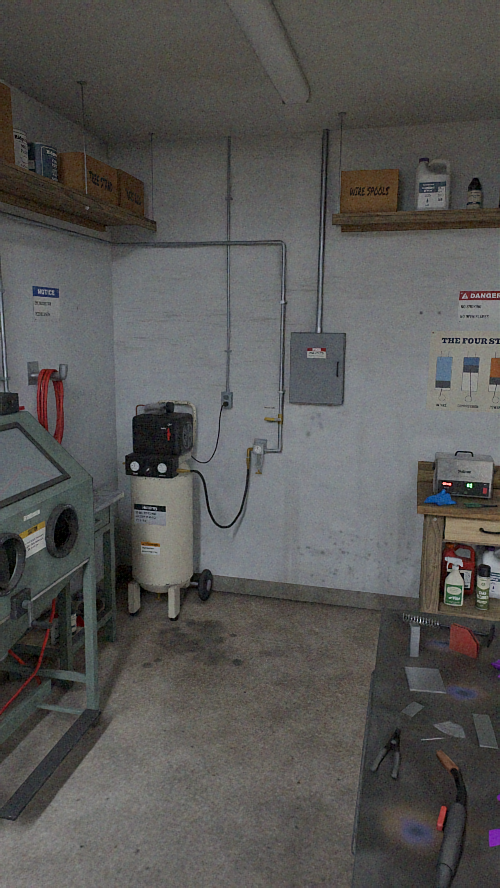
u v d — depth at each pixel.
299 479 4.048
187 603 4.123
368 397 3.854
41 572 2.368
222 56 2.665
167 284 4.038
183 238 3.963
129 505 4.374
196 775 2.580
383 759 1.394
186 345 4.077
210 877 2.122
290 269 3.836
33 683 3.212
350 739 2.811
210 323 4.014
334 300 3.805
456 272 3.617
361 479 3.951
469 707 1.587
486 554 3.684
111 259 4.099
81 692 3.137
